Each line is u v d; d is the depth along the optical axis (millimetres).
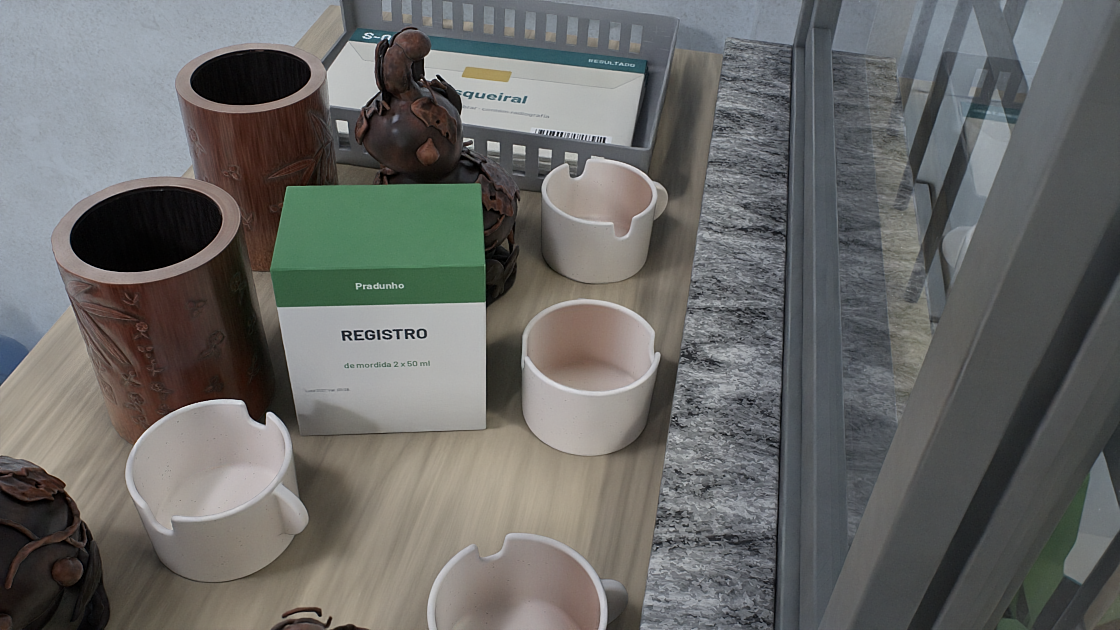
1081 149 251
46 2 1366
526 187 939
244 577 617
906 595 378
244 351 672
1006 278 280
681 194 952
